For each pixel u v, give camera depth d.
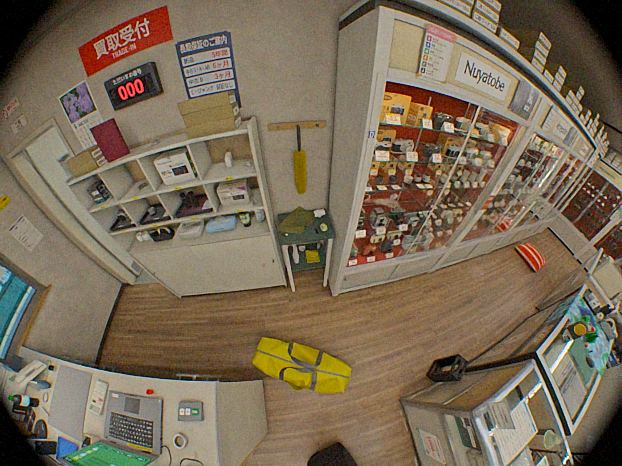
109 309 1.430
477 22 0.301
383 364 1.346
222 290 1.777
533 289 1.663
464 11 0.277
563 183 1.375
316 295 1.849
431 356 1.344
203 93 0.725
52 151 0.712
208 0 0.400
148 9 0.328
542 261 1.791
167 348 1.349
